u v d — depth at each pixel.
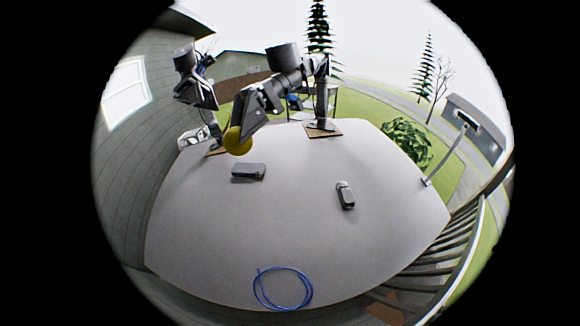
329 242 0.285
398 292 0.351
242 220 0.332
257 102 0.182
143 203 0.379
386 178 0.440
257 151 0.588
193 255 0.204
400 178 0.433
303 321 0.139
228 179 0.457
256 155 0.565
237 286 0.168
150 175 0.553
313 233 0.308
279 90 0.207
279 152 0.576
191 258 0.192
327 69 0.389
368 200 0.375
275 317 0.170
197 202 0.363
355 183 0.433
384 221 0.310
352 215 0.342
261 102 0.184
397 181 0.423
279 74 0.198
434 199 0.322
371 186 0.417
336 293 0.165
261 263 0.237
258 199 0.393
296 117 2.392
